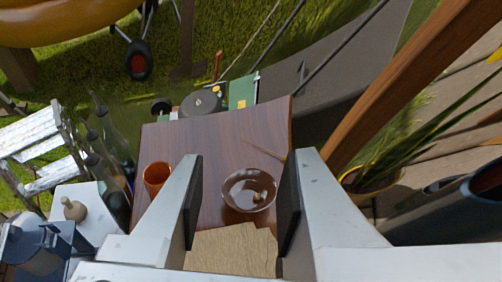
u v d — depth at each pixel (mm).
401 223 1156
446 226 1081
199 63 2131
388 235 1206
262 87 1577
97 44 2602
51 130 1279
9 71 2563
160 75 2265
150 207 80
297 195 75
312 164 80
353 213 63
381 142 1275
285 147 588
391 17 1491
